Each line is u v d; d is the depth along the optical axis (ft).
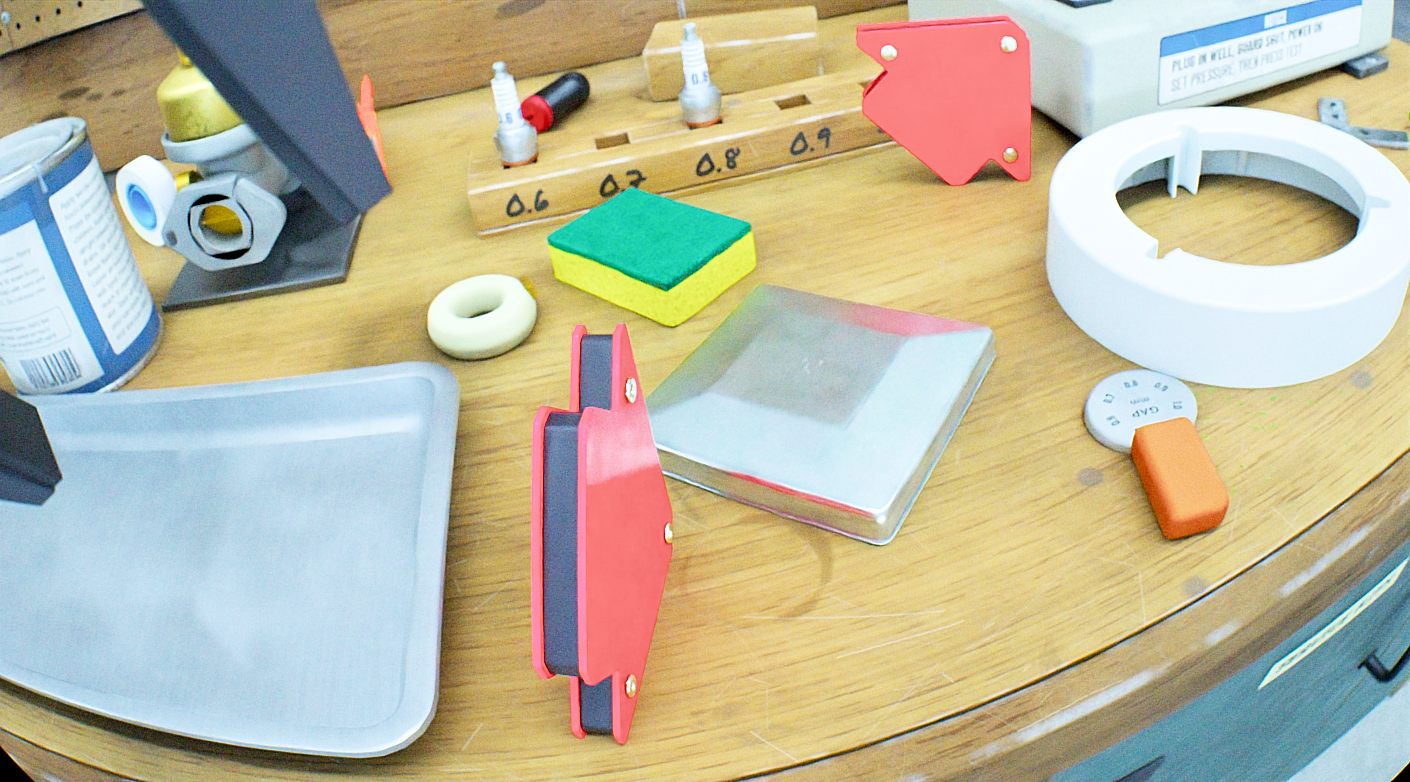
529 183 1.520
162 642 0.669
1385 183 0.993
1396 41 1.721
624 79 2.236
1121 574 0.690
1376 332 0.841
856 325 1.051
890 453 0.857
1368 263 0.848
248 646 0.687
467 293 1.279
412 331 1.283
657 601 0.760
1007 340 1.074
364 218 1.679
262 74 0.166
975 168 1.463
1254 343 0.855
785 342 1.041
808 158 1.618
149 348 1.248
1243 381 0.876
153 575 0.768
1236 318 0.858
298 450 1.007
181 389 1.034
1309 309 0.817
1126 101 1.467
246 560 0.812
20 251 1.017
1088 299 1.037
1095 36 1.415
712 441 0.918
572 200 1.547
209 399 1.020
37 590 0.692
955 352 0.995
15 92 1.998
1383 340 0.861
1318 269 0.870
